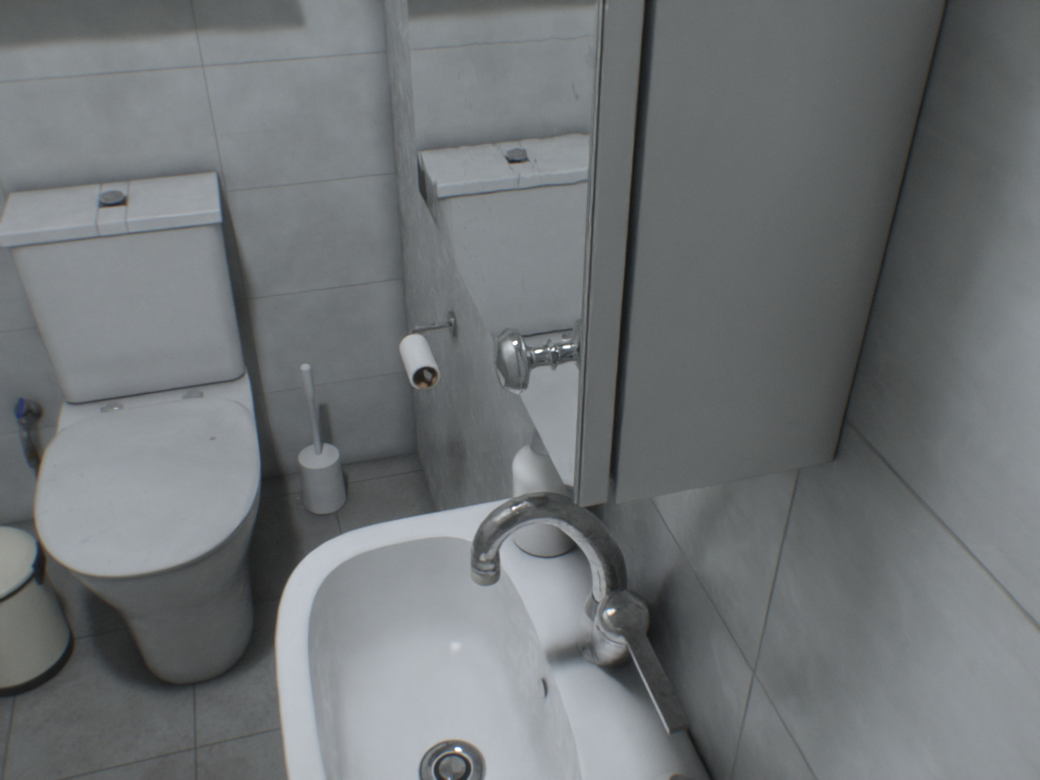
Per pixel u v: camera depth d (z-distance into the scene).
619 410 0.488
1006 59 0.380
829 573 0.575
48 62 1.746
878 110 0.425
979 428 0.429
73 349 1.874
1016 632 0.427
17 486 2.216
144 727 1.822
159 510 1.627
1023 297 0.391
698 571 0.772
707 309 0.461
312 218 2.053
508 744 0.990
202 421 1.827
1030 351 0.392
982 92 0.395
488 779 0.962
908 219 0.453
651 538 0.867
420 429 2.330
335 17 1.840
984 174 0.401
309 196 2.024
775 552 0.638
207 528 1.598
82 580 1.606
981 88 0.395
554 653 0.915
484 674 1.058
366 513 2.299
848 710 0.579
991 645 0.444
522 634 0.990
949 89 0.413
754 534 0.664
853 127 0.427
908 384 0.473
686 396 0.489
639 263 0.435
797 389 0.508
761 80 0.401
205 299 1.891
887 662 0.530
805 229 0.451
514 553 1.021
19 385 2.079
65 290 1.801
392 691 1.042
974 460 0.435
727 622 0.733
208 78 1.837
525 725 0.993
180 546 1.565
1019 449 0.407
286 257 2.086
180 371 1.967
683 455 0.512
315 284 2.141
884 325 0.484
